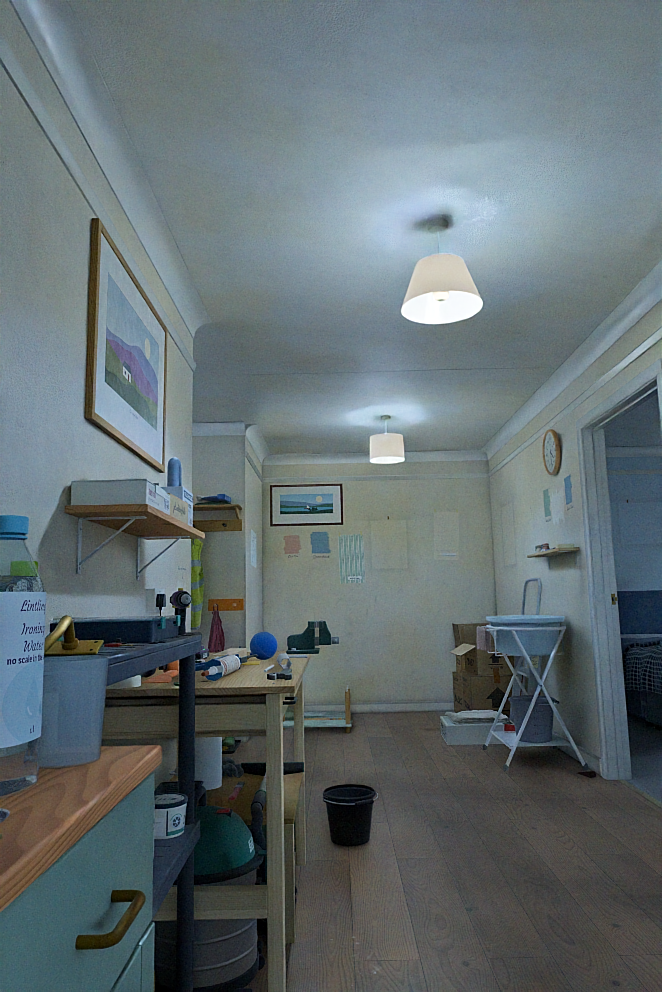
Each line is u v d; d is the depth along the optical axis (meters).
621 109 2.098
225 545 5.546
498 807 3.523
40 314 1.707
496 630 4.660
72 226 1.935
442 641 6.675
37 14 1.676
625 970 1.967
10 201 1.559
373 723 6.012
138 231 2.584
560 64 1.916
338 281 3.186
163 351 2.881
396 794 3.800
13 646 0.670
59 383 1.817
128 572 2.387
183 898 1.589
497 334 3.869
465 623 6.698
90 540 2.022
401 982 1.931
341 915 2.351
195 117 2.092
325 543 6.815
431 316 2.810
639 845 2.945
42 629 0.716
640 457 6.924
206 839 1.844
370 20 1.756
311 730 5.748
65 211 1.885
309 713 6.399
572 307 3.529
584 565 4.325
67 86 1.887
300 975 1.978
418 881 2.620
